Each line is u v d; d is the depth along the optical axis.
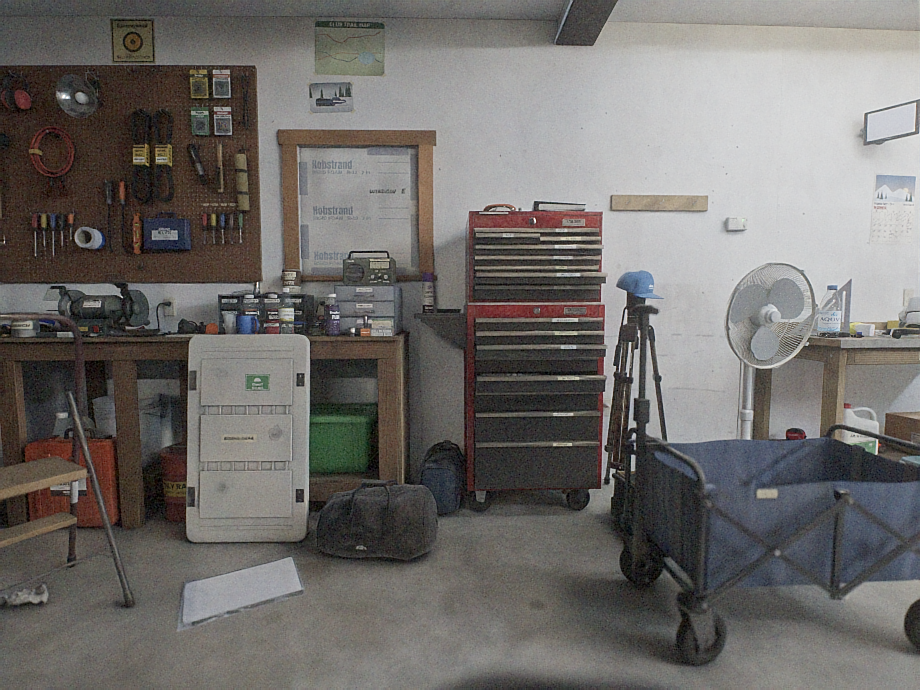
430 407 2.664
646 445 1.398
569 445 2.140
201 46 2.486
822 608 1.510
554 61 2.546
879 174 2.641
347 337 2.044
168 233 2.463
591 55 2.550
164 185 2.508
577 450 2.170
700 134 2.598
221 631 1.413
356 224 2.589
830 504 1.245
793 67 2.586
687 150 2.602
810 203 2.644
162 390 2.612
